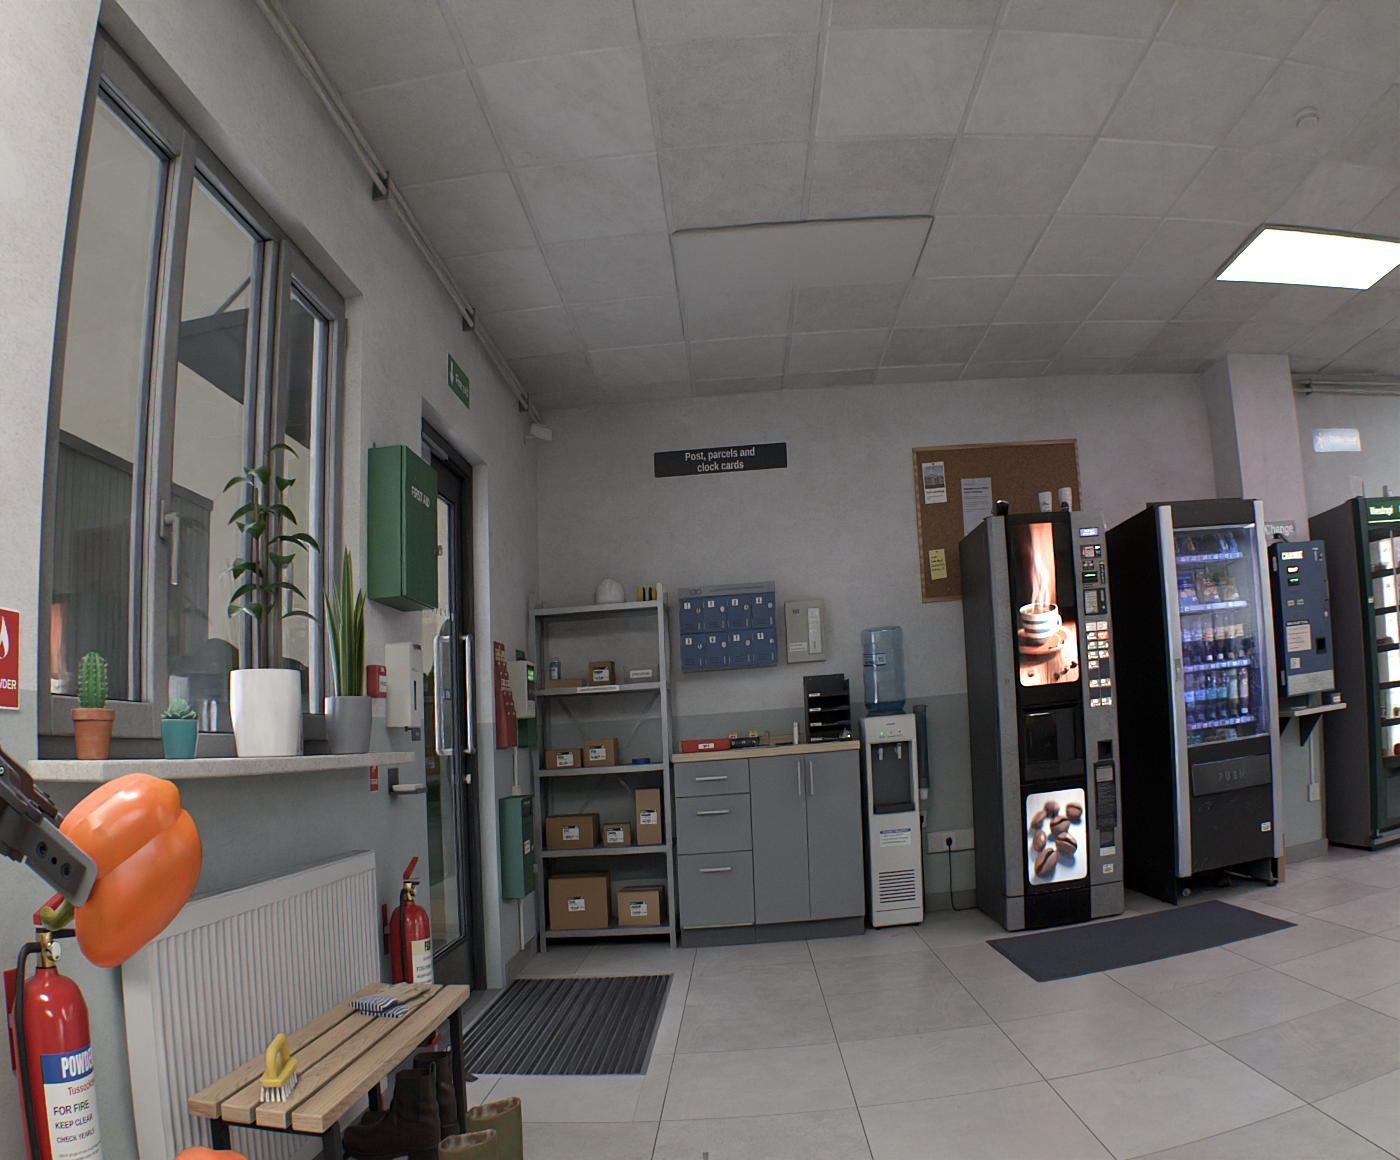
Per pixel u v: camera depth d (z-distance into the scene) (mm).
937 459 5971
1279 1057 2490
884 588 5927
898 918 5353
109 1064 1543
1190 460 5897
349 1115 2441
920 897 5358
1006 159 3528
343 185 2979
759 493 6024
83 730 1504
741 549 5997
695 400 6103
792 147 3446
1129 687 5465
